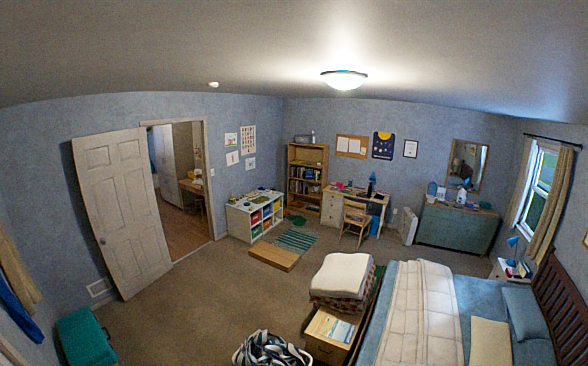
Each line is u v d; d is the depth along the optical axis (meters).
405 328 1.240
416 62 0.896
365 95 2.975
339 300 1.666
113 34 0.490
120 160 1.891
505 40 0.359
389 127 3.511
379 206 3.953
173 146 4.072
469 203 2.882
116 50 0.643
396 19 0.489
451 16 0.373
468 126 2.733
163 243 2.535
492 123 2.470
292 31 0.691
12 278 0.537
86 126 1.558
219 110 3.107
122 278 1.927
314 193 4.567
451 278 1.627
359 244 3.231
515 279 1.370
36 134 1.103
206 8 0.471
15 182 0.950
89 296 1.633
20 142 0.963
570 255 0.731
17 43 0.233
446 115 2.909
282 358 1.316
